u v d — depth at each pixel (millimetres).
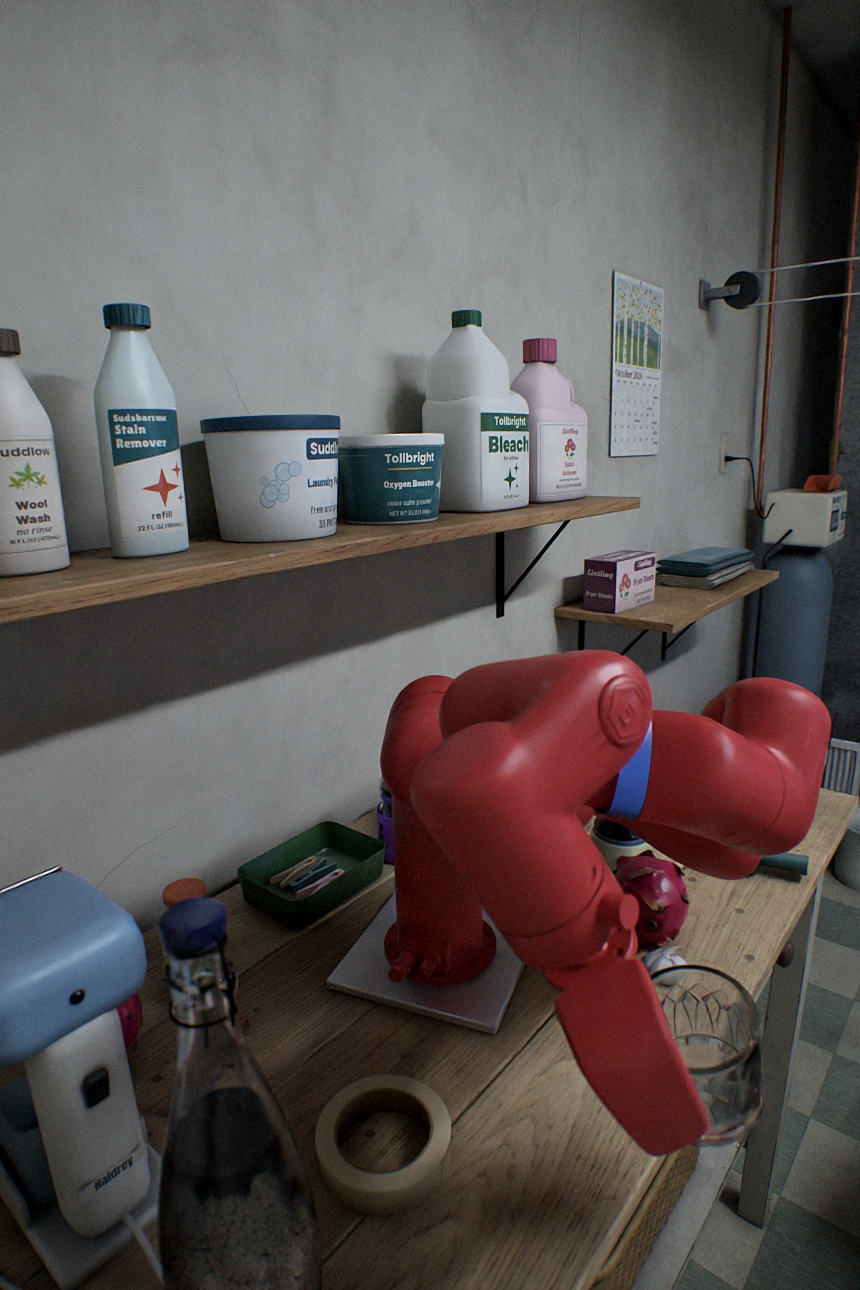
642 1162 567
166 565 641
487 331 1242
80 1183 480
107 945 474
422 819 398
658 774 523
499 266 1242
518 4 1179
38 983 440
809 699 579
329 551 747
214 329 851
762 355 2364
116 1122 492
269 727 1004
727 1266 1279
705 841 679
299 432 751
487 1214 531
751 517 2497
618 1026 378
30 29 653
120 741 837
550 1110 618
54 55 672
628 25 1453
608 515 1675
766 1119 1288
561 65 1296
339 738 1112
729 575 1758
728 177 1955
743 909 882
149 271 779
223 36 799
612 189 1492
